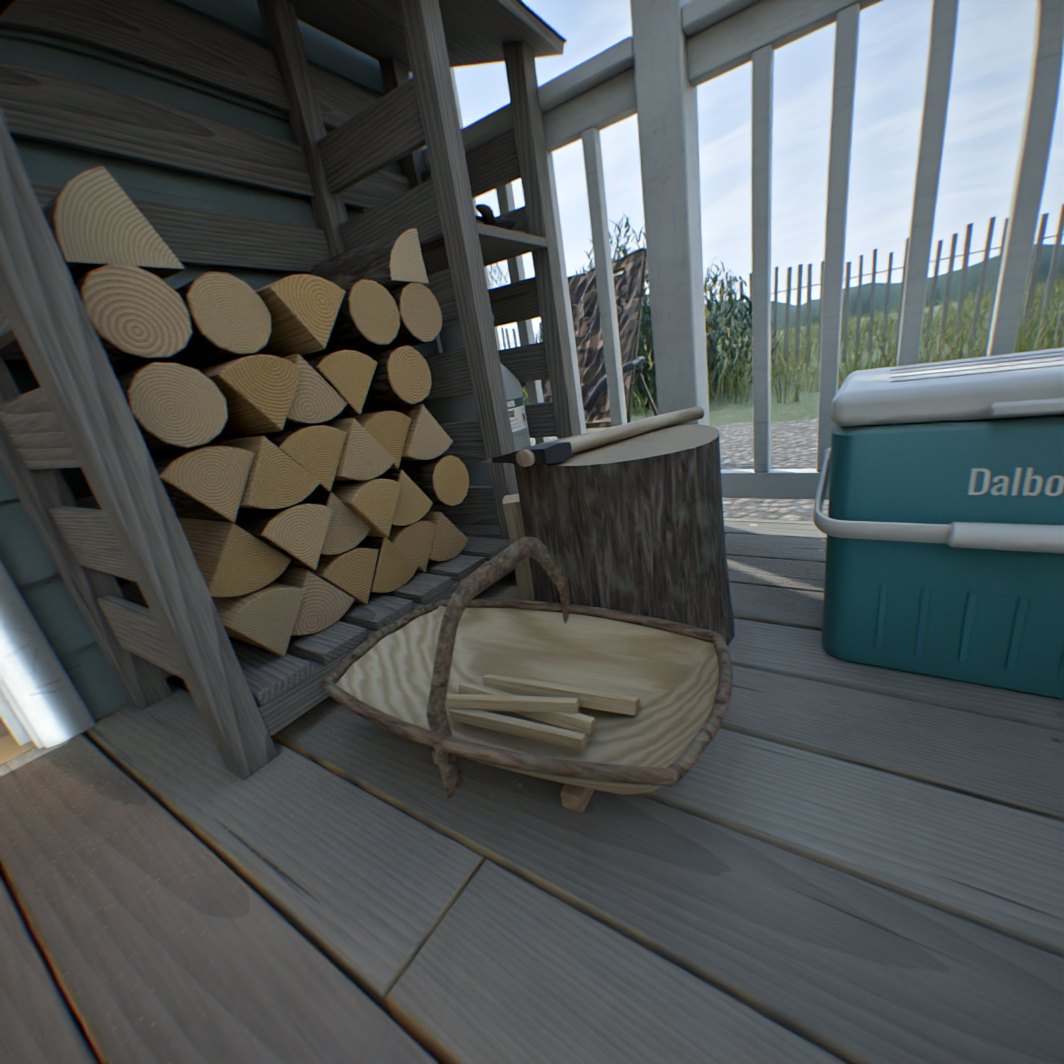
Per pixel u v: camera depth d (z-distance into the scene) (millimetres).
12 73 638
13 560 688
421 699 614
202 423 573
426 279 853
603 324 1112
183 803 573
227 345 604
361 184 1065
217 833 524
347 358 741
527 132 981
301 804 545
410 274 818
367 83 1087
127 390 520
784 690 605
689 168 906
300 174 955
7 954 434
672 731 470
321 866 468
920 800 444
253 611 639
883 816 435
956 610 548
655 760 445
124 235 526
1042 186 703
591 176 1012
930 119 736
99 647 775
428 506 892
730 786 486
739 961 349
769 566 931
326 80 987
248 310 621
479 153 1064
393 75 1091
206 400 575
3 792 641
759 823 445
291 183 942
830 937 355
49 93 670
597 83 942
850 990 327
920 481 522
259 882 465
